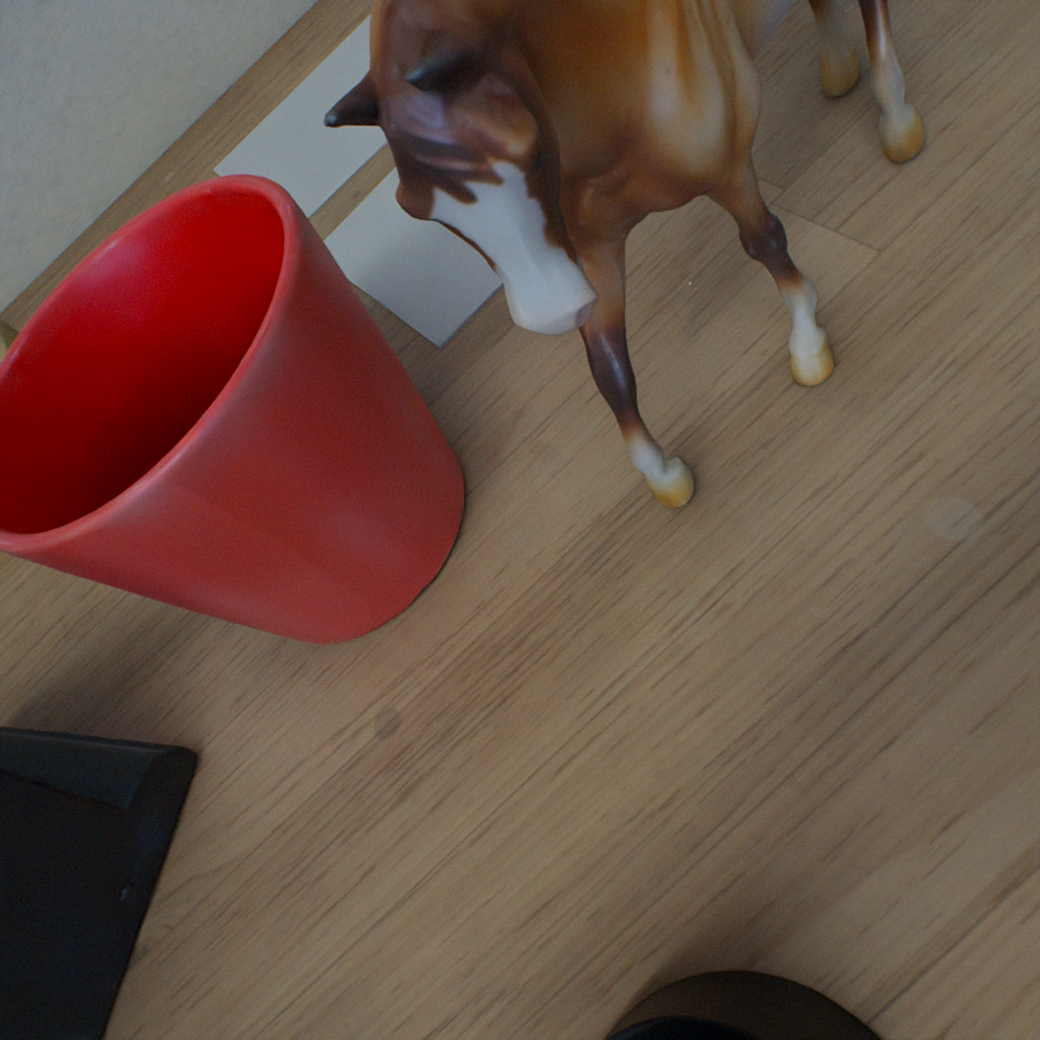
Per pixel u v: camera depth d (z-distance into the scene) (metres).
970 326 0.227
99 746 0.283
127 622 0.333
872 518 0.216
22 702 0.341
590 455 0.266
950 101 0.264
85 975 0.247
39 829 0.238
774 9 0.182
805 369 0.239
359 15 0.483
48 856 0.240
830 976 0.176
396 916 0.226
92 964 0.248
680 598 0.230
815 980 0.177
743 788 0.201
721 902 0.192
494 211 0.123
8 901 0.230
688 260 0.284
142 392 0.278
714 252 0.281
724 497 0.238
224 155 0.481
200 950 0.249
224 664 0.298
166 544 0.206
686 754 0.210
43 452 0.255
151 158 0.526
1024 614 0.190
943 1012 0.165
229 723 0.284
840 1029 0.163
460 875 0.223
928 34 0.281
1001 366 0.218
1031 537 0.197
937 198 0.250
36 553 0.203
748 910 0.188
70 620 0.351
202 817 0.271
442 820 0.232
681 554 0.236
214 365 0.286
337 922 0.233
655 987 0.190
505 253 0.129
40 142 0.495
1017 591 0.193
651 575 0.237
